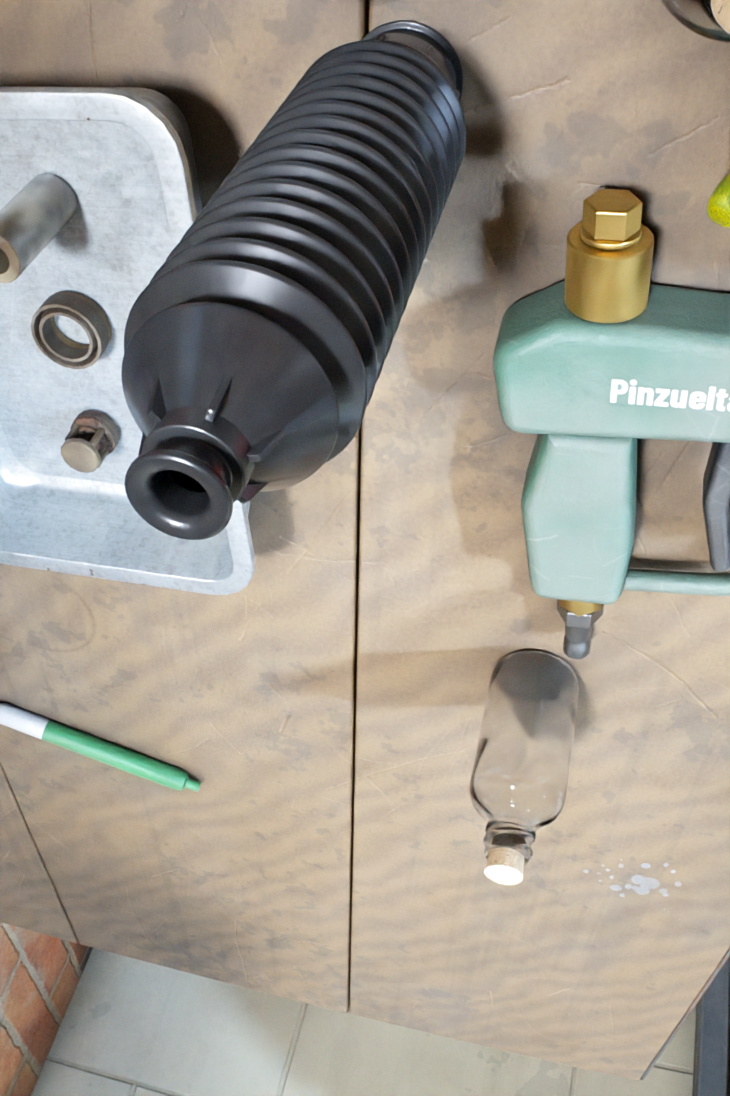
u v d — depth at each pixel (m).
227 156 0.327
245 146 0.323
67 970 1.490
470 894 0.626
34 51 0.316
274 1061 1.467
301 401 0.177
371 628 0.472
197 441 0.169
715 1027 1.452
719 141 0.286
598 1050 0.751
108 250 0.359
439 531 0.420
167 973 1.557
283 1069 1.460
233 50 0.302
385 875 0.634
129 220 0.349
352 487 0.415
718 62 0.271
